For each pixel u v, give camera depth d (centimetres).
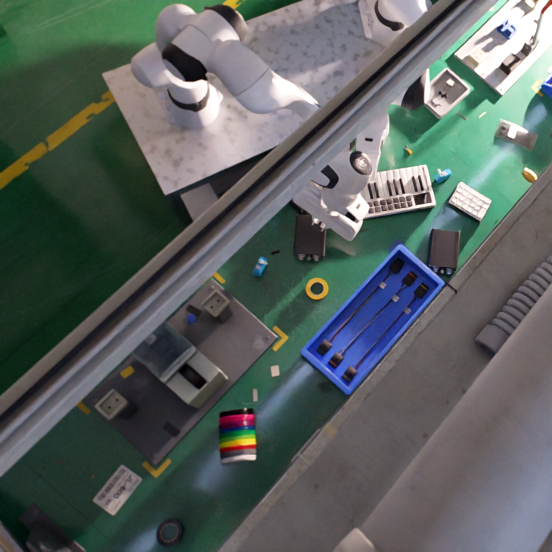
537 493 70.4
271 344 196.5
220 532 180.1
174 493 180.5
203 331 193.3
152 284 84.3
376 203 214.3
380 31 247.9
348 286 207.7
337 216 193.8
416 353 155.4
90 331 81.1
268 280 202.9
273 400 193.0
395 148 225.2
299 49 245.5
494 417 72.8
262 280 202.5
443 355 156.6
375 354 202.5
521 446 71.0
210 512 181.0
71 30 294.9
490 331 152.5
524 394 73.6
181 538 177.7
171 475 181.6
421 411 151.7
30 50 288.3
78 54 292.4
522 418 72.3
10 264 261.3
